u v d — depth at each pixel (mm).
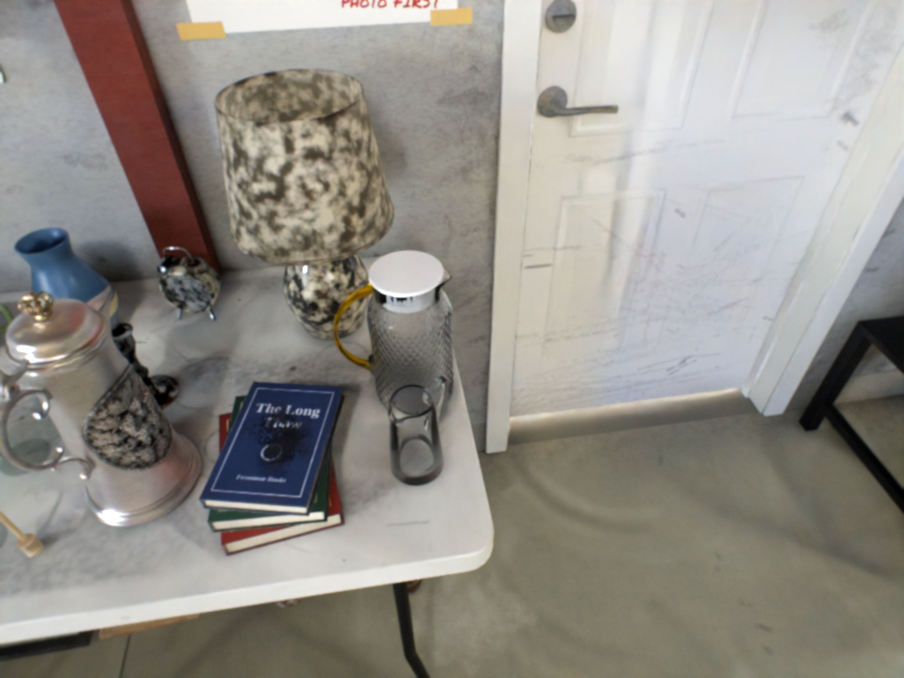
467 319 1437
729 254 1560
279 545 782
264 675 1346
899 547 1555
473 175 1184
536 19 995
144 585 744
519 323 1615
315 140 780
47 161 1041
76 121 1004
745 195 1445
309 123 766
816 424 1821
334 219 846
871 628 1406
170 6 915
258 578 749
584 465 1756
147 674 1350
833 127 1356
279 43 972
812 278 1598
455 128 1114
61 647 1378
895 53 1259
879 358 1795
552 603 1458
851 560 1530
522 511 1646
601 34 1140
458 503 825
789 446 1798
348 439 909
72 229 1131
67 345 641
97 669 1359
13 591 740
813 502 1656
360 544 781
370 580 773
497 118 1113
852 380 1851
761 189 1440
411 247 1275
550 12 1094
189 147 1062
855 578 1495
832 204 1484
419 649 1383
